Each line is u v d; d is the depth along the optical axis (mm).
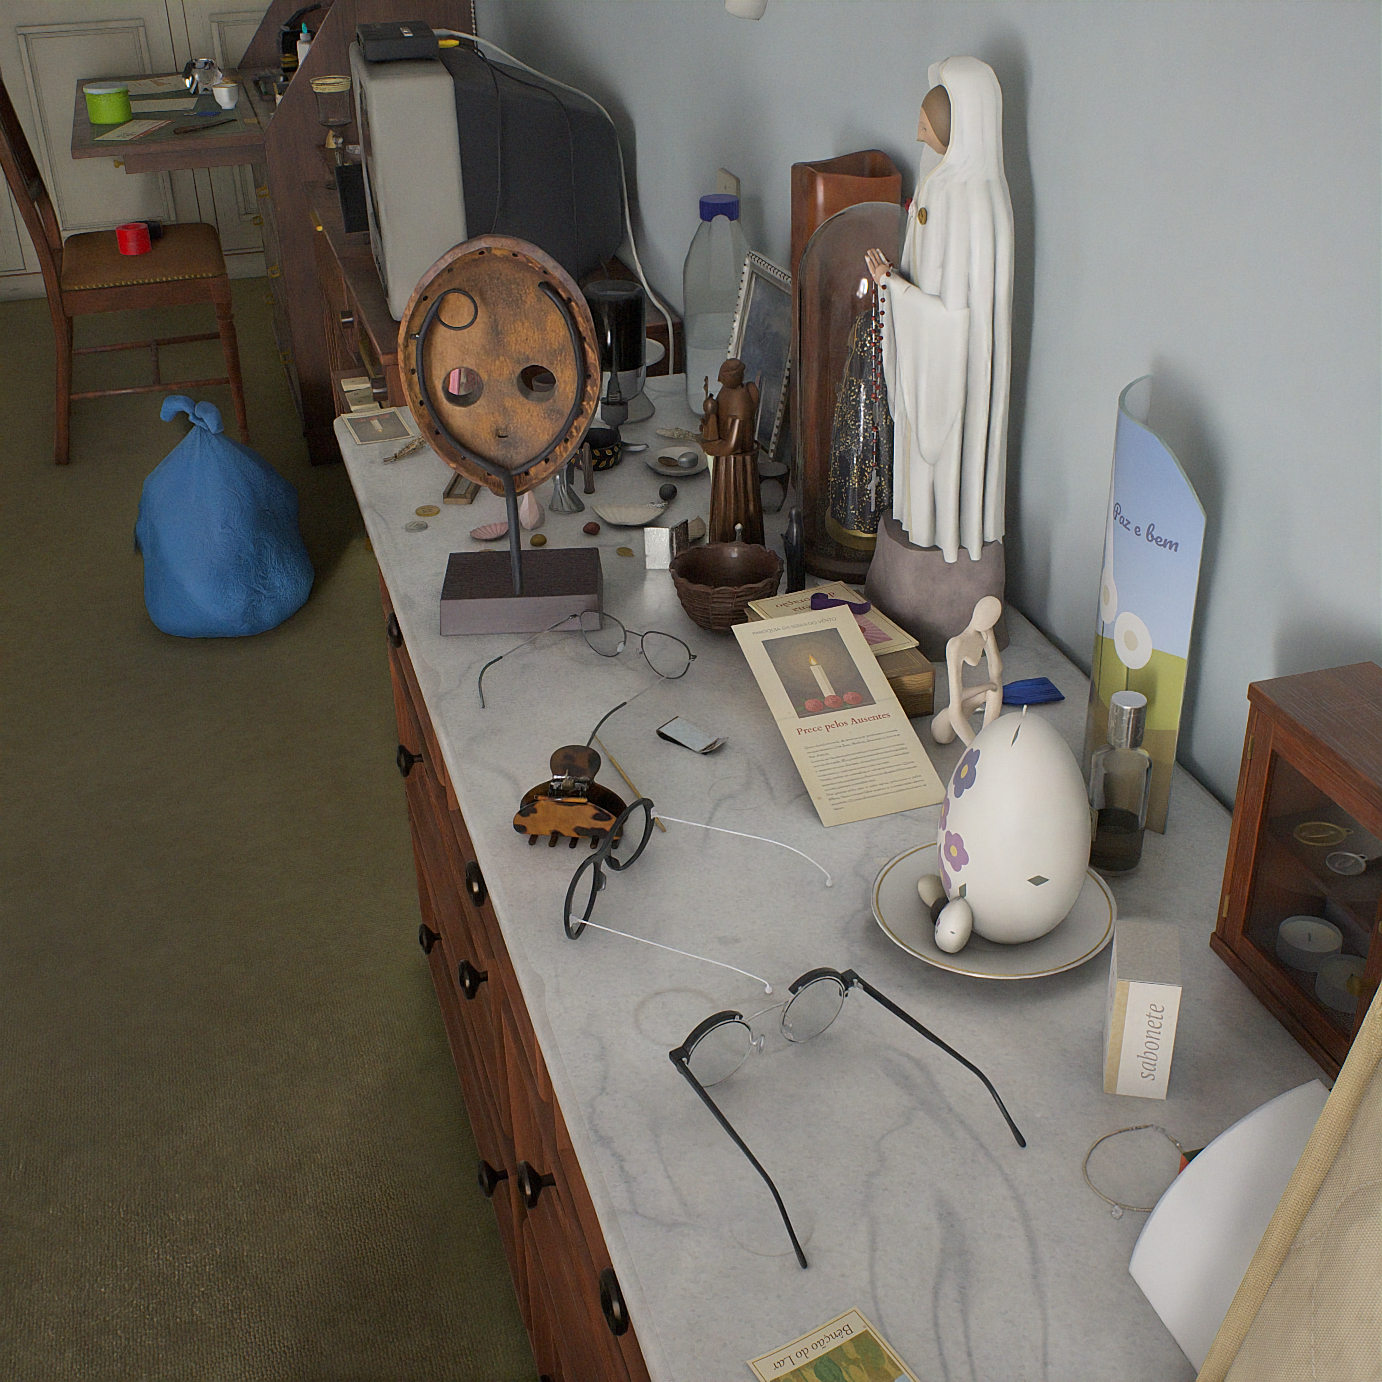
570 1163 1230
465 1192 2040
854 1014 1063
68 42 5065
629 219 2598
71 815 2780
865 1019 1059
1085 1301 866
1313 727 972
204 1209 2025
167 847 2693
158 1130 2143
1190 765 1333
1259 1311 653
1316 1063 1015
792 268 1692
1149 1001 960
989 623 1272
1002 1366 833
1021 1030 1047
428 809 2074
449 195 2400
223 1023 2319
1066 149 1365
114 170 5262
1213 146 1172
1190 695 1316
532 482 1501
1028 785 1045
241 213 5419
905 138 1661
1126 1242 899
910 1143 965
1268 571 1189
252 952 2454
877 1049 1035
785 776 1307
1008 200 1326
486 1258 1951
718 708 1400
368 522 1757
